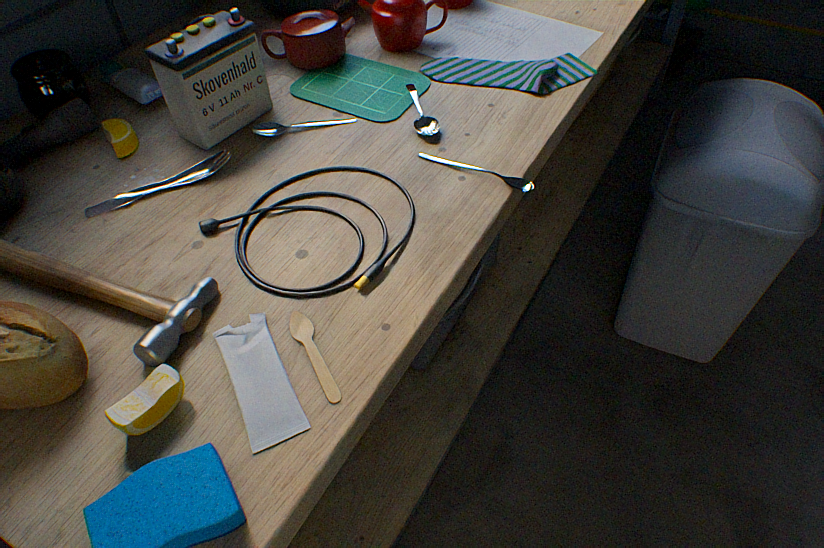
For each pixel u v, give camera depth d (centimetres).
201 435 49.2
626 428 144.3
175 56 66.8
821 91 238.3
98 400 51.8
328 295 58.9
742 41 267.2
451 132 76.3
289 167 72.7
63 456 48.4
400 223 65.4
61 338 50.3
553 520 130.4
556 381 153.7
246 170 72.6
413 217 65.3
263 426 49.2
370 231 64.7
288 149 75.2
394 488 111.7
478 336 134.3
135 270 62.1
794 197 109.3
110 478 47.0
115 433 49.6
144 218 67.5
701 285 134.6
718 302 136.3
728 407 146.9
